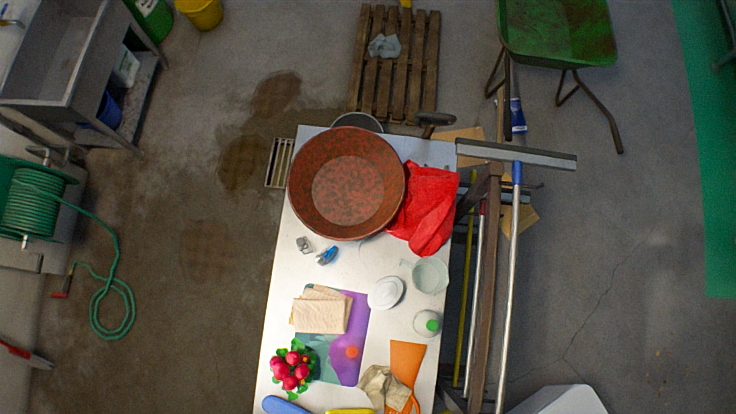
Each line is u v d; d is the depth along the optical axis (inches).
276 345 53.78
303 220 53.29
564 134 94.52
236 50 99.96
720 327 83.24
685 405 79.21
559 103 93.51
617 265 87.22
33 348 82.03
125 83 88.88
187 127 95.11
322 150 58.00
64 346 82.80
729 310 84.13
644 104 96.75
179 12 94.21
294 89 97.11
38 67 73.26
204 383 81.68
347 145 58.57
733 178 92.14
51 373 81.19
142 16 89.13
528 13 86.05
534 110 95.91
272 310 54.86
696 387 80.09
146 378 81.64
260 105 96.20
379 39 94.76
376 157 58.40
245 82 97.73
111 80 87.75
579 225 89.41
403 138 60.45
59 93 75.10
